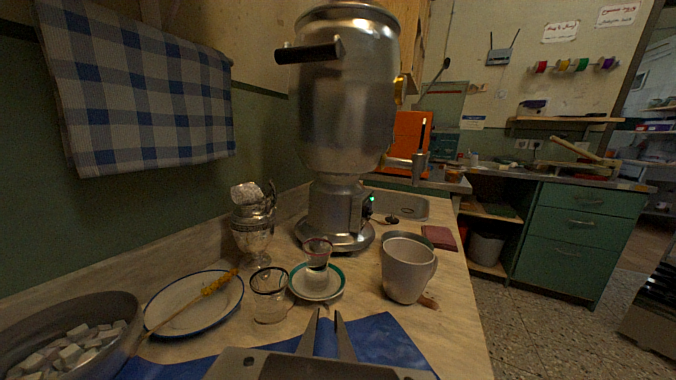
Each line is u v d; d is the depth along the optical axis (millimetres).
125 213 311
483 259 1744
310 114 399
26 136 225
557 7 1668
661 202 2823
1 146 213
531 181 1536
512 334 1275
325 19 363
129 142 246
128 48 232
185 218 391
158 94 267
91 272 273
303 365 101
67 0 196
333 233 494
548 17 1700
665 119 3259
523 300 1546
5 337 206
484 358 279
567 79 1730
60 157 248
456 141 1638
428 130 1027
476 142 2086
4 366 204
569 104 1757
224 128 355
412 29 965
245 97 468
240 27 430
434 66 2096
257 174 539
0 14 201
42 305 241
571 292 1478
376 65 369
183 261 381
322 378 96
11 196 223
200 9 357
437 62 2078
